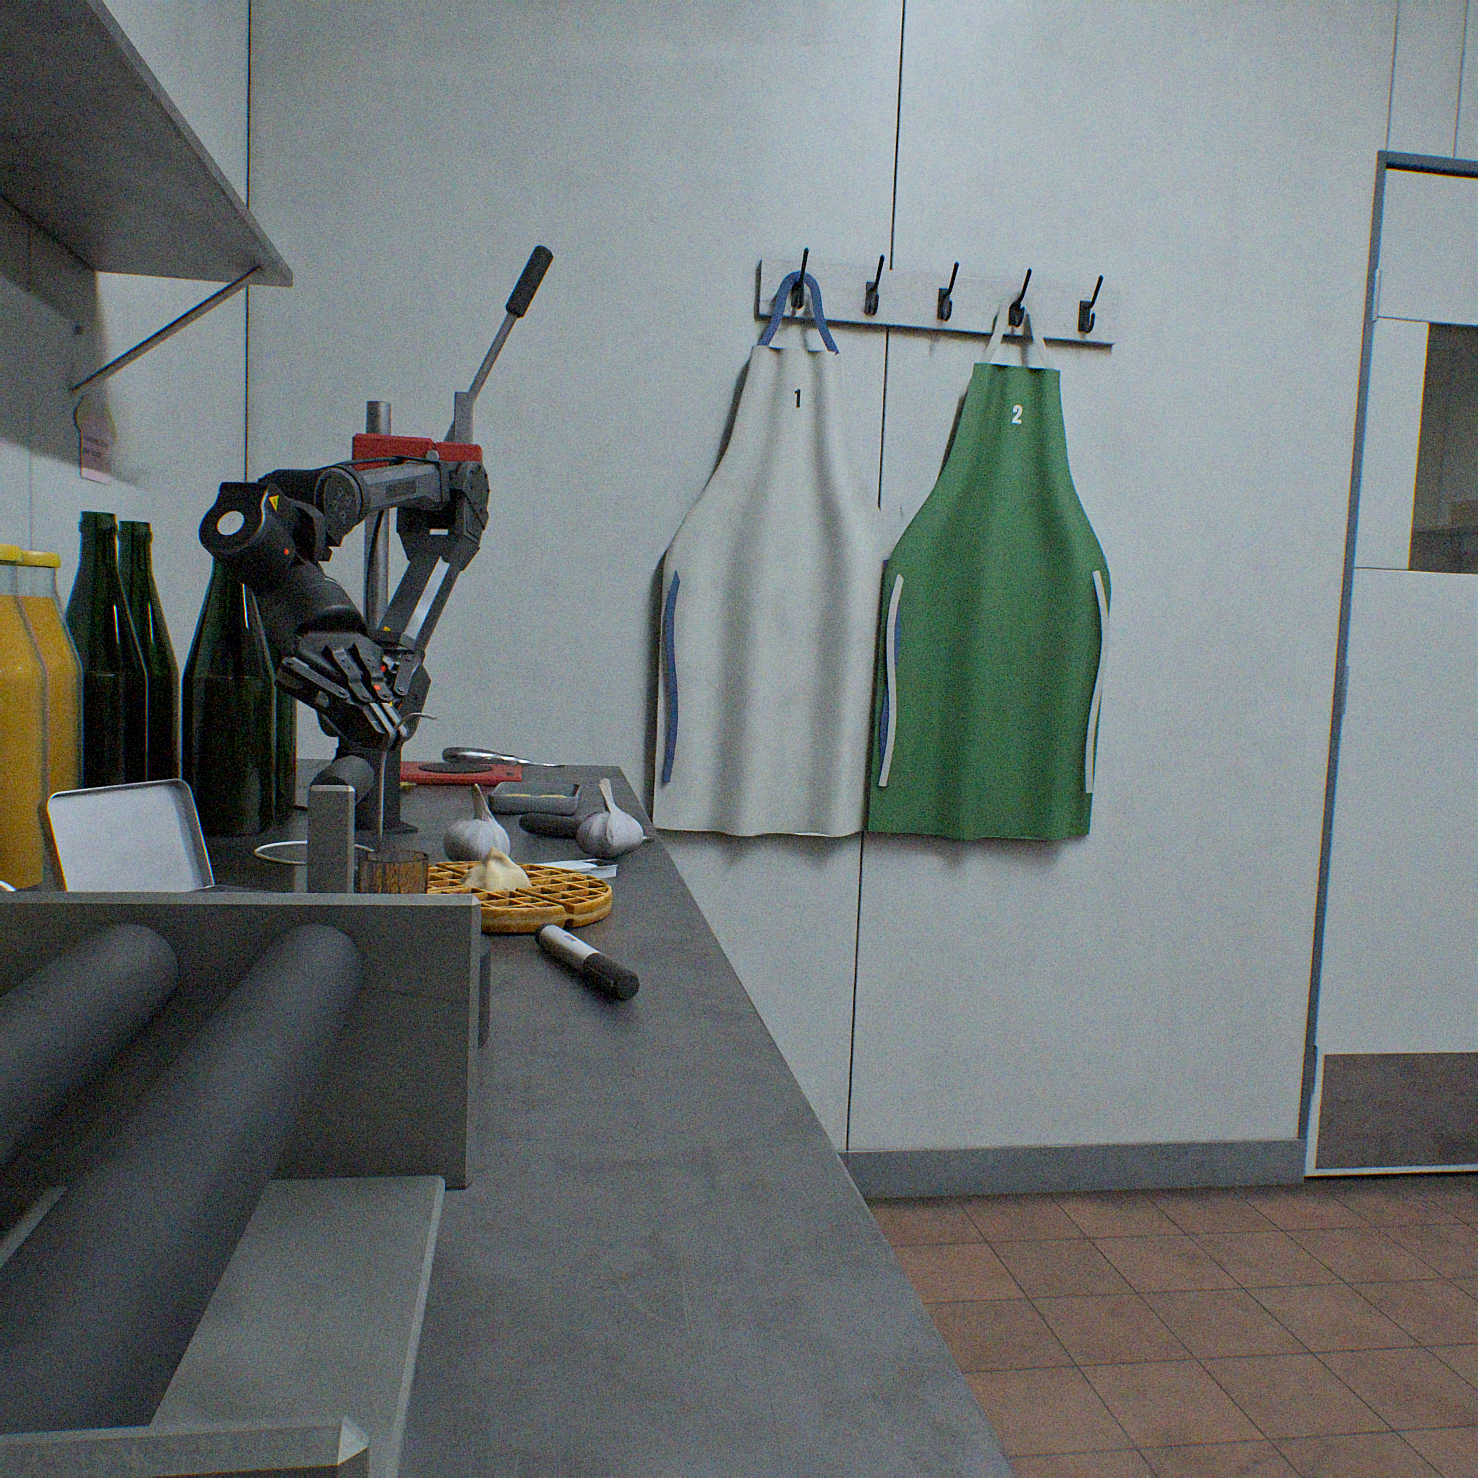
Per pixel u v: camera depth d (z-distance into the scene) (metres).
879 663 2.383
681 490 2.339
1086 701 2.474
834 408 2.317
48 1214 0.225
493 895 0.915
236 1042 0.308
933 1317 2.086
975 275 2.391
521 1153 0.517
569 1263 0.429
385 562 1.681
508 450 2.283
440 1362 0.369
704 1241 0.449
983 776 2.441
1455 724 2.643
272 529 1.051
